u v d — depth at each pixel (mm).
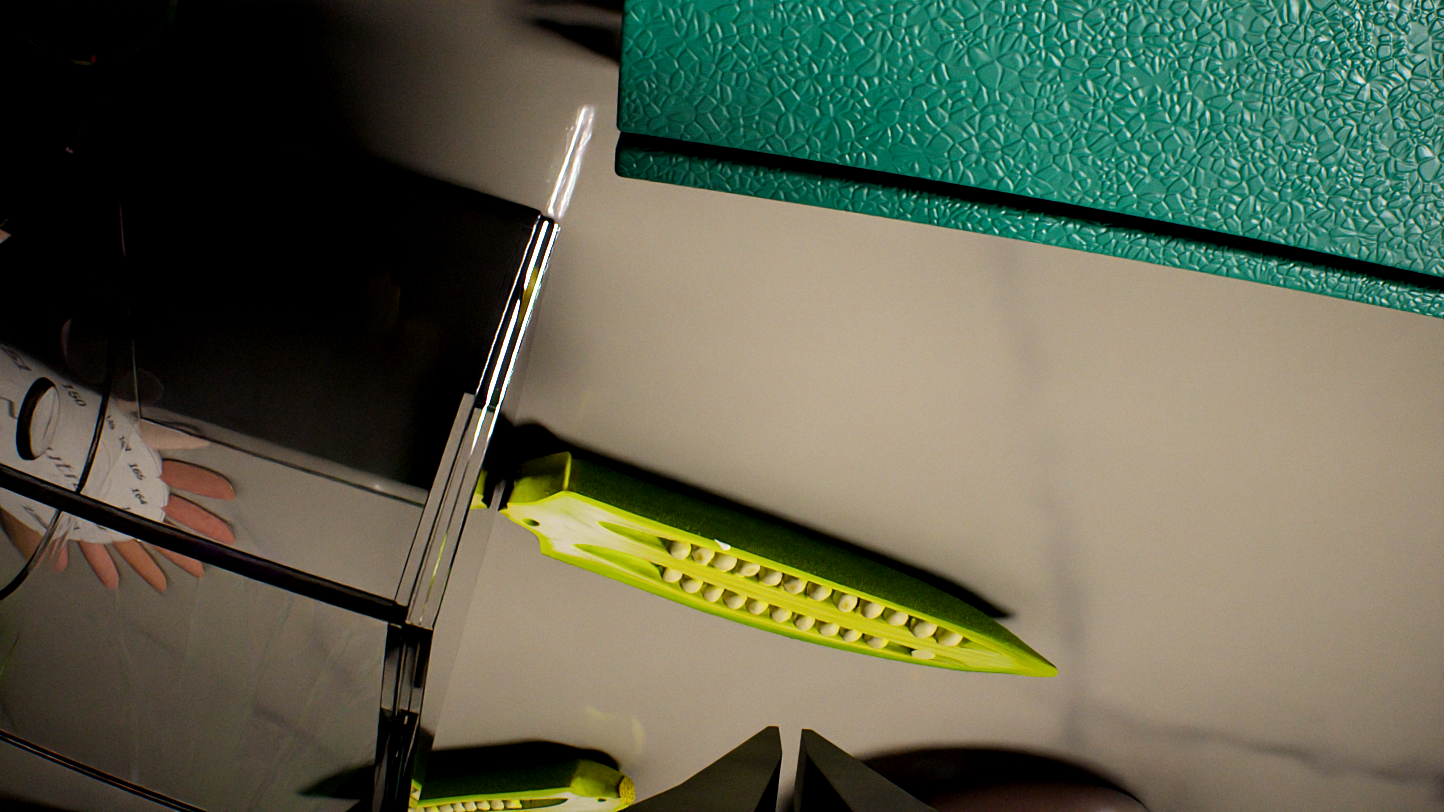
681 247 196
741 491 235
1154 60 140
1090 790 297
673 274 200
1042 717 282
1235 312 195
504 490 230
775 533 235
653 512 225
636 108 151
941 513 234
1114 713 279
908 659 247
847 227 191
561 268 201
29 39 173
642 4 142
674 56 146
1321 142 145
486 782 316
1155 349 202
